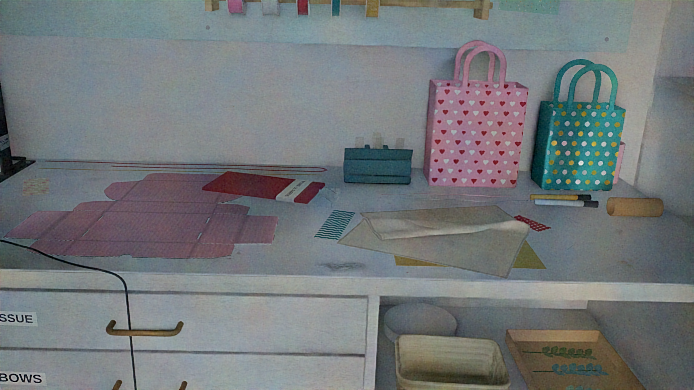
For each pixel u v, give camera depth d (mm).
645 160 1525
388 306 1650
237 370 1037
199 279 966
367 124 1521
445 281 971
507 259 1045
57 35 1425
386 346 1468
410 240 1110
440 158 1397
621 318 1469
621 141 1482
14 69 1469
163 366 1033
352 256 1042
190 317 1003
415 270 998
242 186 1344
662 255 1084
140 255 1016
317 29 1427
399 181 1418
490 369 1342
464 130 1374
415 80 1487
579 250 1094
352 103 1504
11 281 964
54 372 1034
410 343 1360
